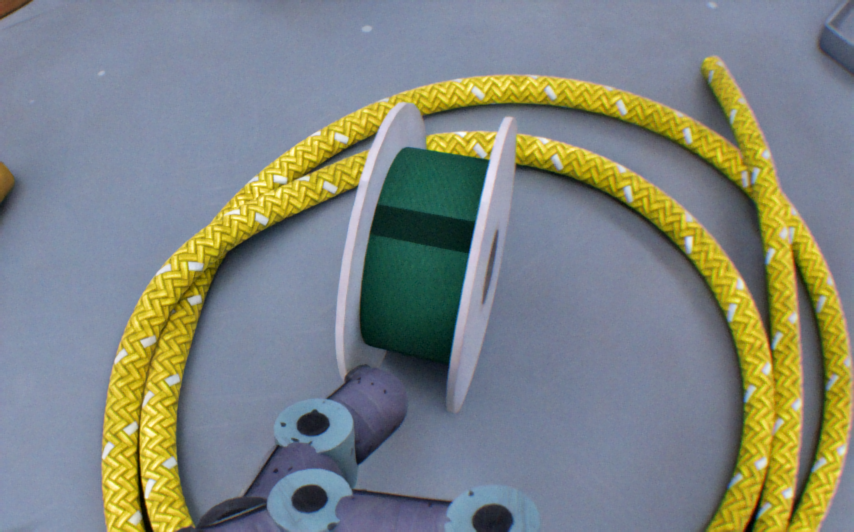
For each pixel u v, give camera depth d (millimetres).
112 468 207
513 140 183
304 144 268
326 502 105
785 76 236
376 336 180
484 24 301
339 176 255
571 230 227
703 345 187
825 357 161
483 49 291
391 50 305
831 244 187
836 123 214
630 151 239
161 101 324
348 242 160
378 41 311
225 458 213
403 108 179
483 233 148
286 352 230
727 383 177
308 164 267
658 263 209
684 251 204
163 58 344
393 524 99
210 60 333
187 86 326
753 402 162
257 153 288
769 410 157
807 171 207
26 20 407
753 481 147
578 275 216
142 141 310
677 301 199
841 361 154
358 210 160
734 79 244
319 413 135
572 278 216
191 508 205
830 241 188
